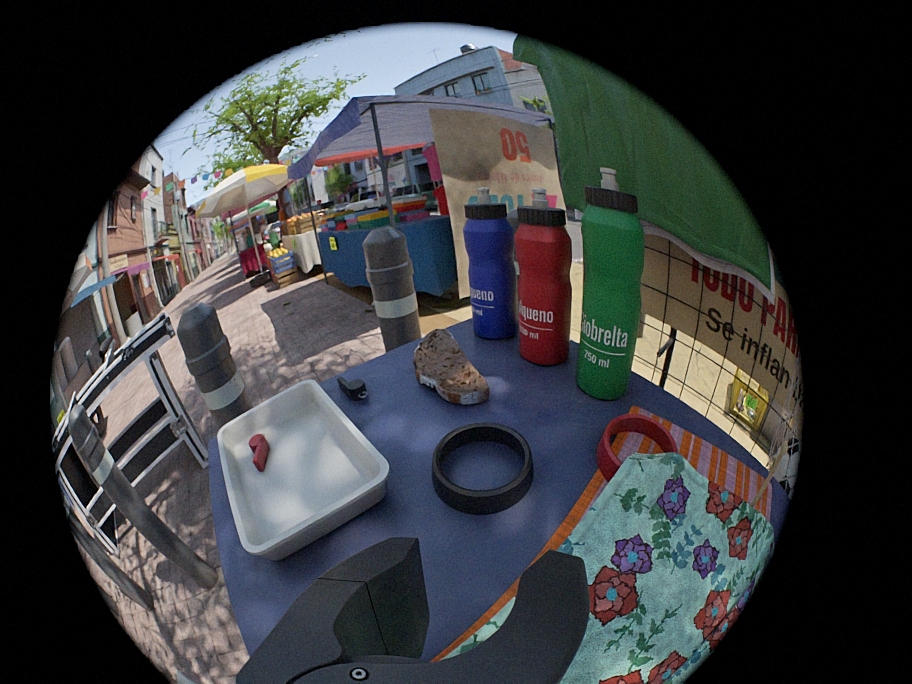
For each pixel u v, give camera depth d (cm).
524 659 5.4
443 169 188.9
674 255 48.1
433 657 16.2
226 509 28.3
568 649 5.3
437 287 252.6
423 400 38.7
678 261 47.9
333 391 43.1
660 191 30.4
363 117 158.6
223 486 31.1
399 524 25.8
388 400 39.7
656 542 18.5
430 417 36.1
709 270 40.5
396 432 35.0
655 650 10.9
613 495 22.6
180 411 129.9
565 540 21.4
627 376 31.7
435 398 38.7
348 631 7.9
